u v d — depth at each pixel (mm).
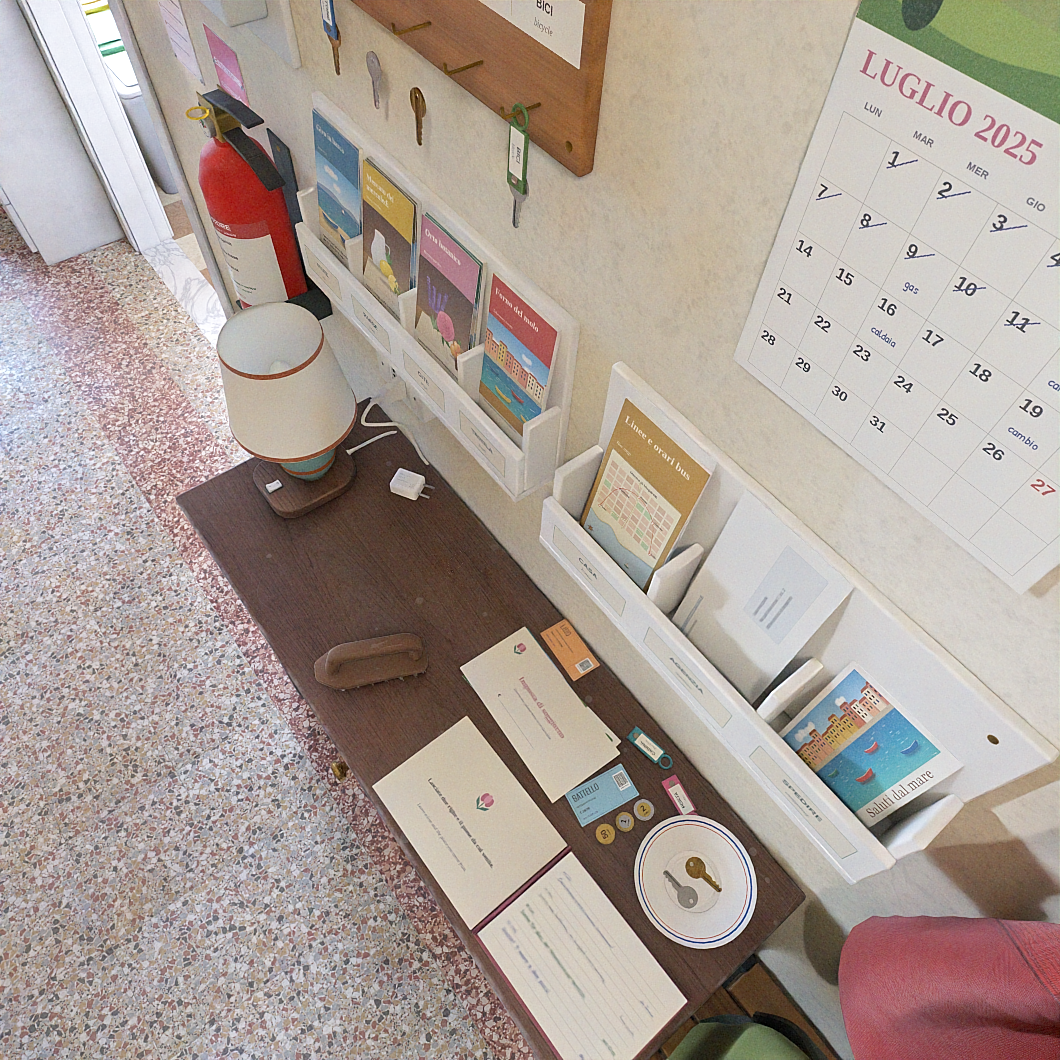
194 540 2103
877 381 473
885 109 386
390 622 1123
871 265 436
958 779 594
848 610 597
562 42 527
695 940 903
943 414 448
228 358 1060
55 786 1747
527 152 589
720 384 601
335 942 1604
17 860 1662
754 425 594
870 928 751
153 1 1223
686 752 1037
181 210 2849
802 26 405
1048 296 369
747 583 670
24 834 1690
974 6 333
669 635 715
